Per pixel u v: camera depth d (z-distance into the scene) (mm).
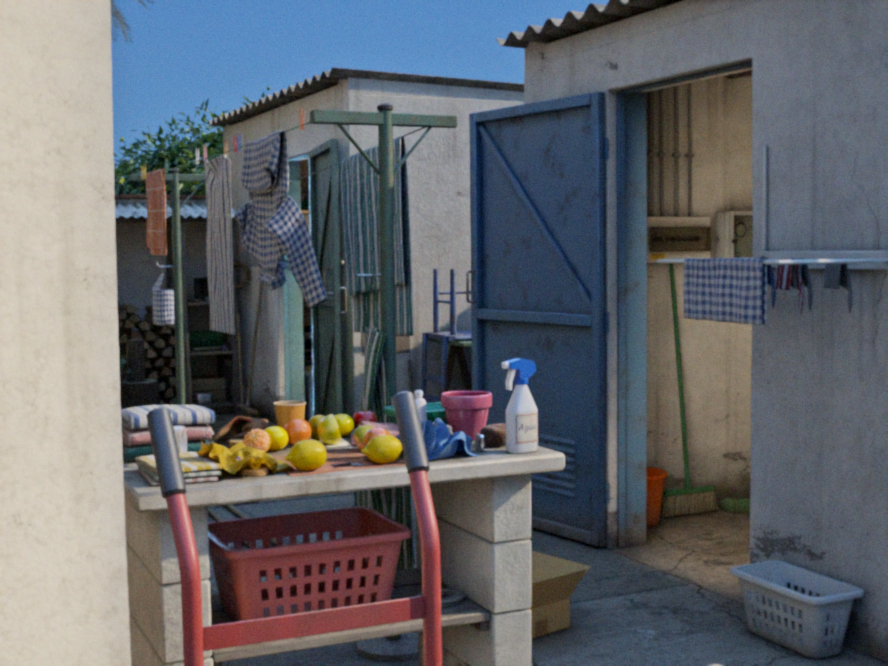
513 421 3061
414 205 7628
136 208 9560
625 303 5176
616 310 5178
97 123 1934
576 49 5314
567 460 5407
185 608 1430
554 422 5480
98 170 1940
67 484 1949
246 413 9106
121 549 1994
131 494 2664
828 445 3956
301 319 9026
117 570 1991
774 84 4124
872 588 3795
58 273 1924
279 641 2880
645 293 5230
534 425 3089
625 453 5223
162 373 9469
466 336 7218
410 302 4247
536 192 5503
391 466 2917
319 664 3814
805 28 3970
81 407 1952
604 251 5144
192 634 1431
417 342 7695
